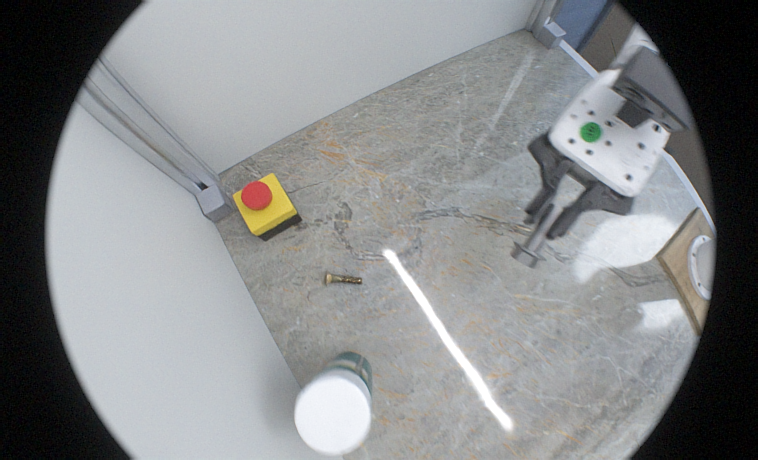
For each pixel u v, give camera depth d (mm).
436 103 528
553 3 503
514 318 422
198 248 342
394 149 498
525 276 440
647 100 186
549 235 269
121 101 247
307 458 279
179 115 344
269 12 300
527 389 394
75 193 172
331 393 223
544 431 377
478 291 432
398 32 433
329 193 473
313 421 216
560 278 440
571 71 565
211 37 287
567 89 549
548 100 538
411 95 532
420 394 391
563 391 392
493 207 471
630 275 443
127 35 225
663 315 424
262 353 343
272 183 417
